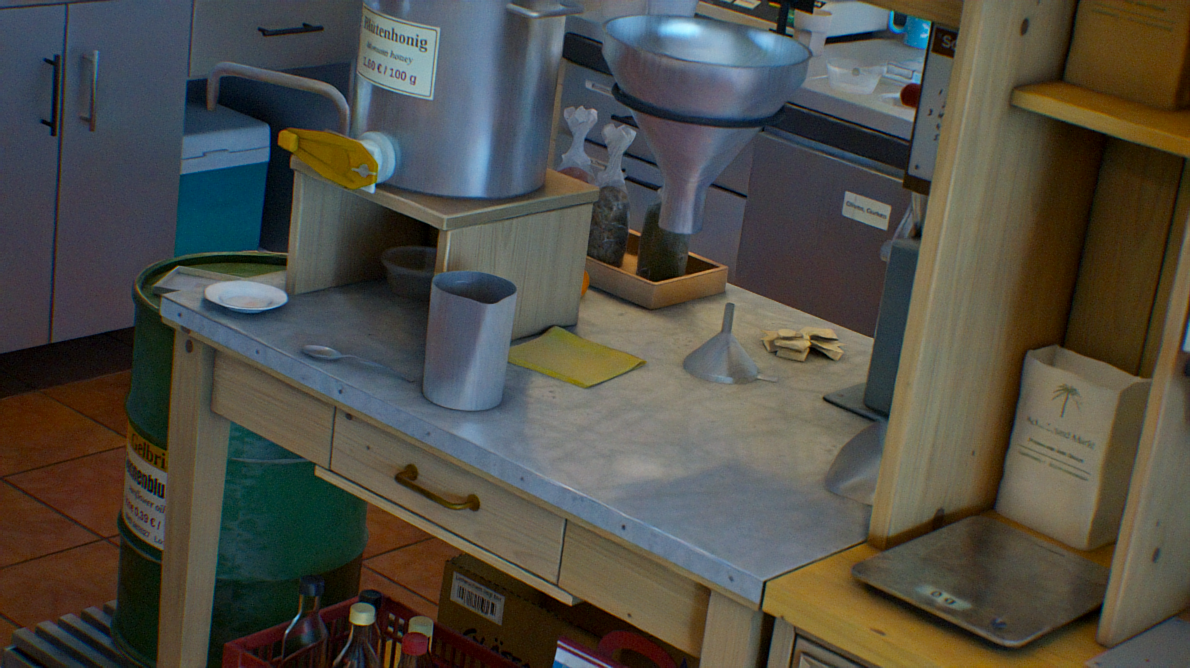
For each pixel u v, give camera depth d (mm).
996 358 2763
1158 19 2567
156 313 3556
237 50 5152
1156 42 2573
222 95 5770
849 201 4690
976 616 2526
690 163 2750
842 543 2722
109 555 4395
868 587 2599
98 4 4834
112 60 4906
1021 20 2562
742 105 2679
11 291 4901
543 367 3125
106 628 3877
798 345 3295
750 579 2613
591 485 2788
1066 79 2647
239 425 3562
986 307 2706
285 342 3106
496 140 3101
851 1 5161
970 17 2512
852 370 3286
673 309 3436
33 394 5073
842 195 4699
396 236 3396
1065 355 2849
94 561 4364
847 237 4709
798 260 4800
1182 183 2732
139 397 3645
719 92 2655
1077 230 2812
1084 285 2841
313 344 3112
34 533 4442
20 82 4751
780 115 2745
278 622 3694
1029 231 2725
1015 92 2590
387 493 3039
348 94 5473
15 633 3812
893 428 2673
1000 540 2728
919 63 5050
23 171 4827
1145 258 2781
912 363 2640
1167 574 2599
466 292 3010
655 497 2779
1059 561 2692
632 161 5062
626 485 2801
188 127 5445
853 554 2697
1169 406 2462
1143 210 2772
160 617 3384
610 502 2748
